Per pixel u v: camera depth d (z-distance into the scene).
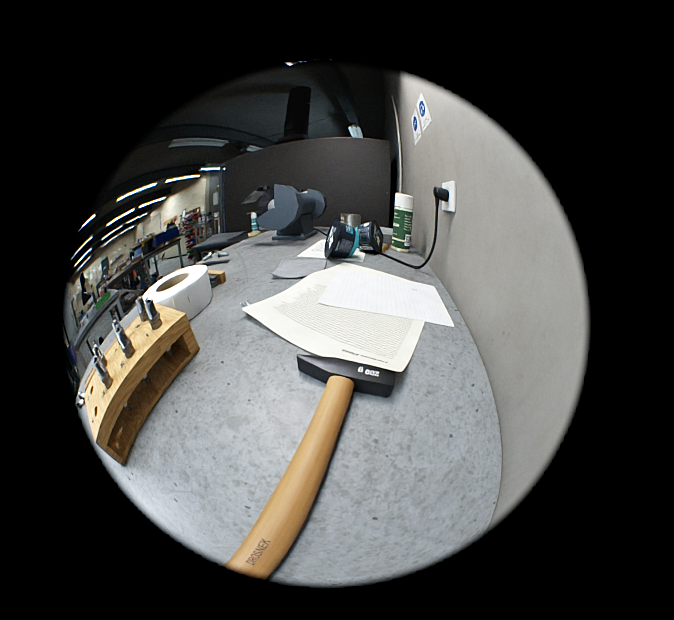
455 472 0.082
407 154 0.665
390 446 0.117
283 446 0.118
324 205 0.760
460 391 0.151
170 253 5.055
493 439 0.092
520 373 0.102
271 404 0.149
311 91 0.737
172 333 0.150
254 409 0.142
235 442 0.114
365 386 0.152
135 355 0.105
